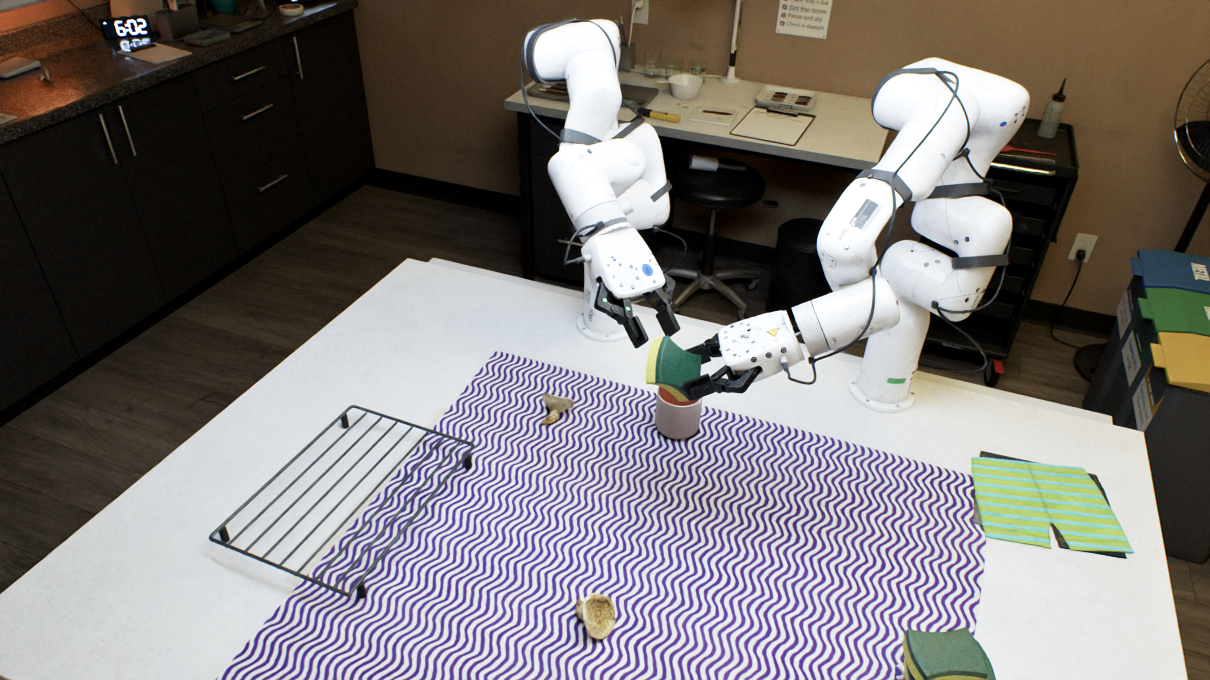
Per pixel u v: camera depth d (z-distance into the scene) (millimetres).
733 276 3501
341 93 3879
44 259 2704
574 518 1339
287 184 3684
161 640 1142
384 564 1255
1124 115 2933
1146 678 1134
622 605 1207
